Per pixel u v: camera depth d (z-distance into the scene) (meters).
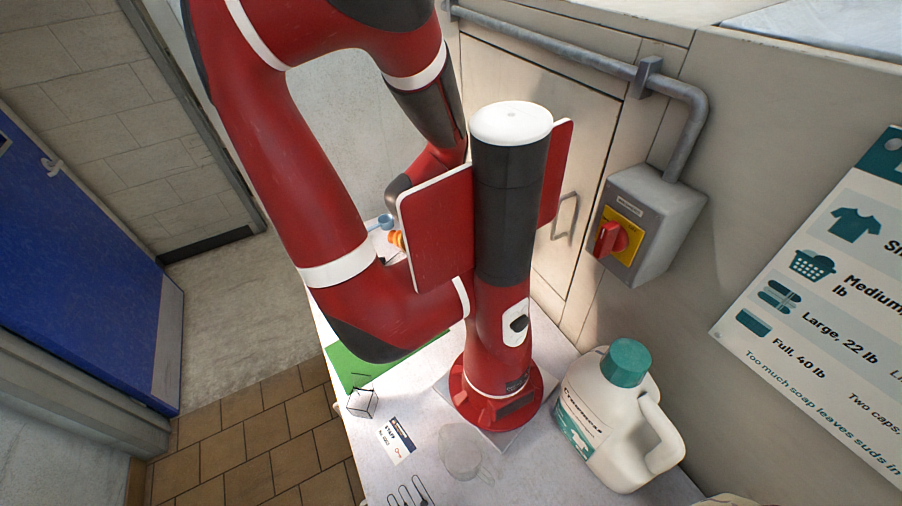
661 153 0.461
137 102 1.923
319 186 0.408
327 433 1.651
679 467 0.665
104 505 1.358
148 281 1.994
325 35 0.333
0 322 1.138
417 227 0.386
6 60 1.627
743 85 0.353
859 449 0.376
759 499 0.531
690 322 0.522
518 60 0.645
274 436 1.665
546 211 0.515
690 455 0.633
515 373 0.633
